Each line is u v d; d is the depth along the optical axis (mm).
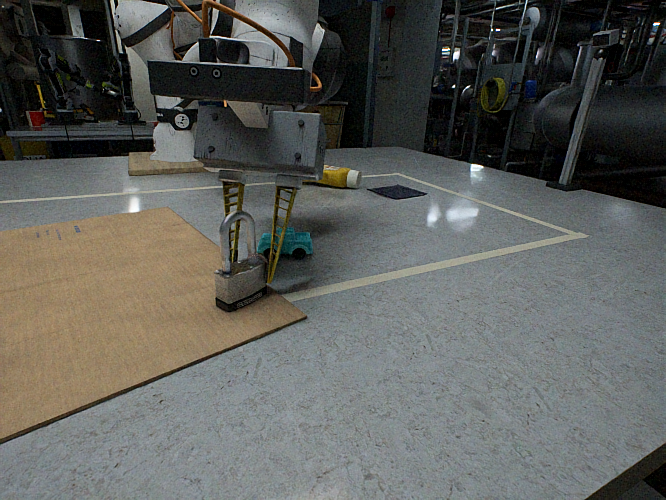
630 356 335
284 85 280
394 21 4193
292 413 263
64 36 3801
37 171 943
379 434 250
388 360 319
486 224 669
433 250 548
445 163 1256
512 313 395
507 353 333
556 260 529
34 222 602
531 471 229
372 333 354
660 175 3377
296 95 281
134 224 598
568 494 216
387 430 253
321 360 316
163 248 514
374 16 5108
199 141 377
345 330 357
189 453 232
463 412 269
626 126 2029
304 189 862
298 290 426
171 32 902
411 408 271
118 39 6746
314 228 620
